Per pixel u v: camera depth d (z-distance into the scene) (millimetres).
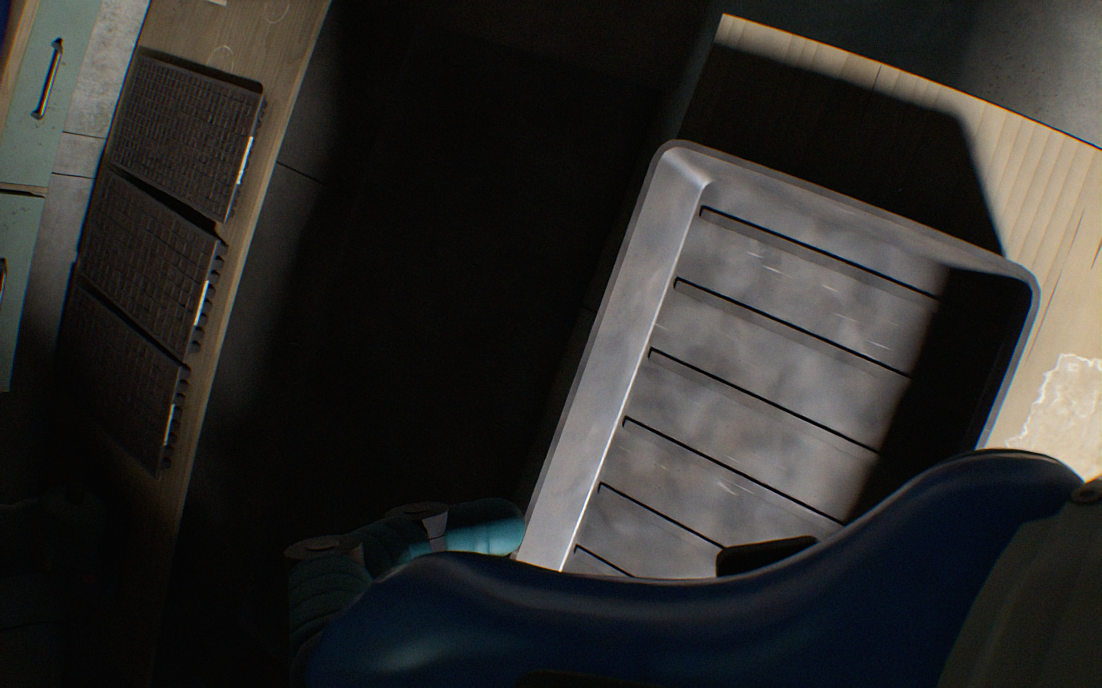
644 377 708
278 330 2065
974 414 578
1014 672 62
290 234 2046
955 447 585
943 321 591
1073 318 544
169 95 1950
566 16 1672
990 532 79
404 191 1863
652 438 702
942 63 1317
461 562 120
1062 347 548
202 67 1933
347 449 1946
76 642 2640
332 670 118
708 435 681
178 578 2294
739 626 91
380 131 1900
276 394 2069
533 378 1703
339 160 1967
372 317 1907
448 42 1809
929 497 86
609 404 705
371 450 1909
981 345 576
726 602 96
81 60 1335
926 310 597
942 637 76
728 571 112
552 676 96
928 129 596
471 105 1778
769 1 1467
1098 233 533
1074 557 66
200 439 2224
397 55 1885
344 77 1965
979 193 578
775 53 653
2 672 2473
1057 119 1222
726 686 86
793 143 648
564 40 1674
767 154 659
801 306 644
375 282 1903
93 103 2095
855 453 621
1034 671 60
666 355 699
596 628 100
